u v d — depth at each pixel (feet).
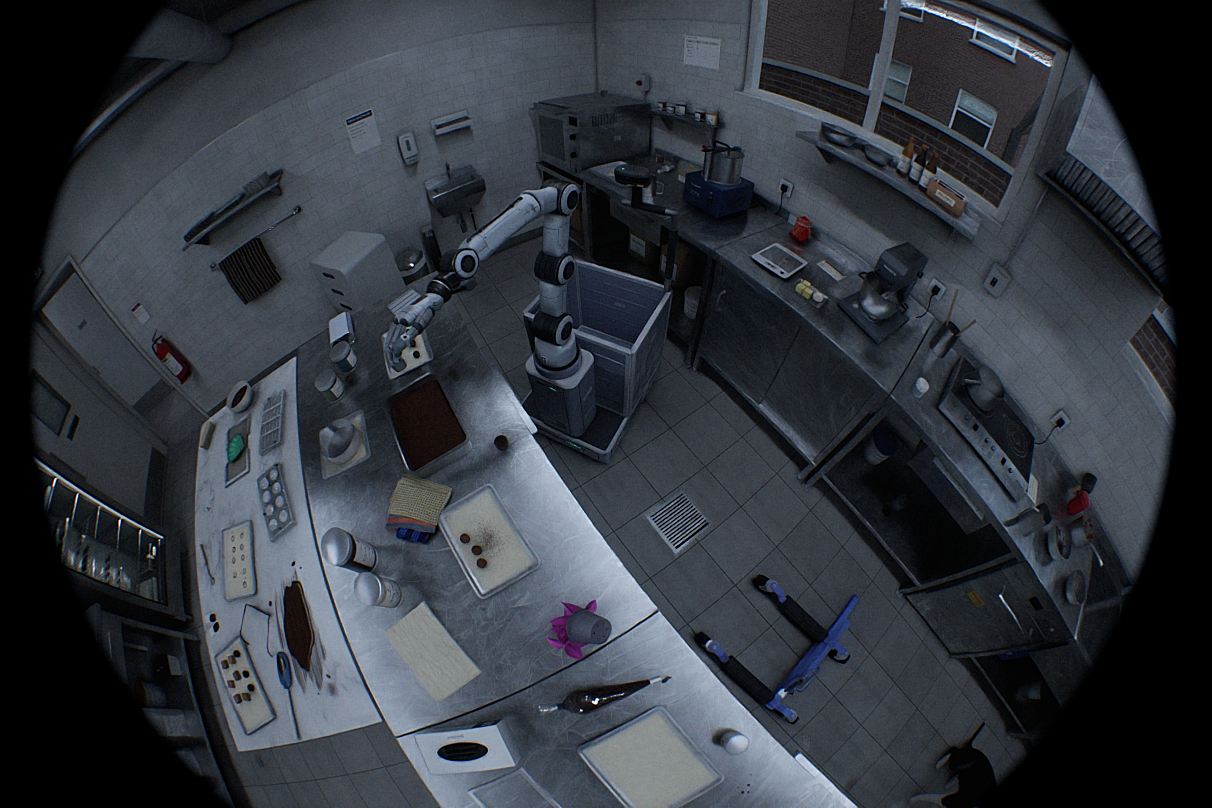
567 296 6.492
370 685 1.803
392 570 2.515
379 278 6.546
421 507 2.802
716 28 4.483
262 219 5.302
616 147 7.455
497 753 1.469
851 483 5.125
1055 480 2.283
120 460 3.412
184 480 5.327
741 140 5.830
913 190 3.052
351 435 3.325
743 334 5.732
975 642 2.532
